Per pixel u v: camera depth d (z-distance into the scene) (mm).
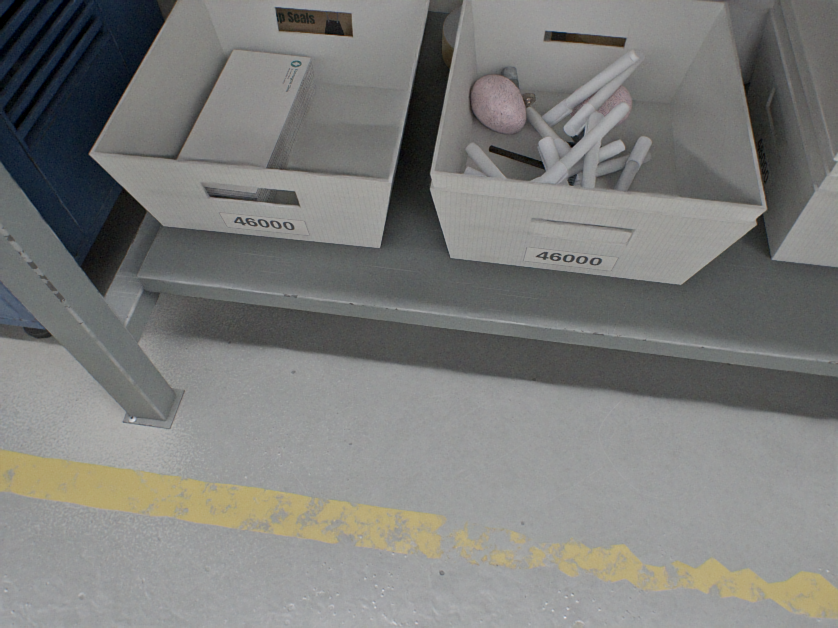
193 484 782
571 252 671
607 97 736
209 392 850
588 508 769
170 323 907
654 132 797
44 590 718
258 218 700
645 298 692
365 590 719
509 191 592
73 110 818
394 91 869
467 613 706
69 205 833
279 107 776
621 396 848
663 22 754
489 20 781
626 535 752
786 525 759
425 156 807
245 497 774
